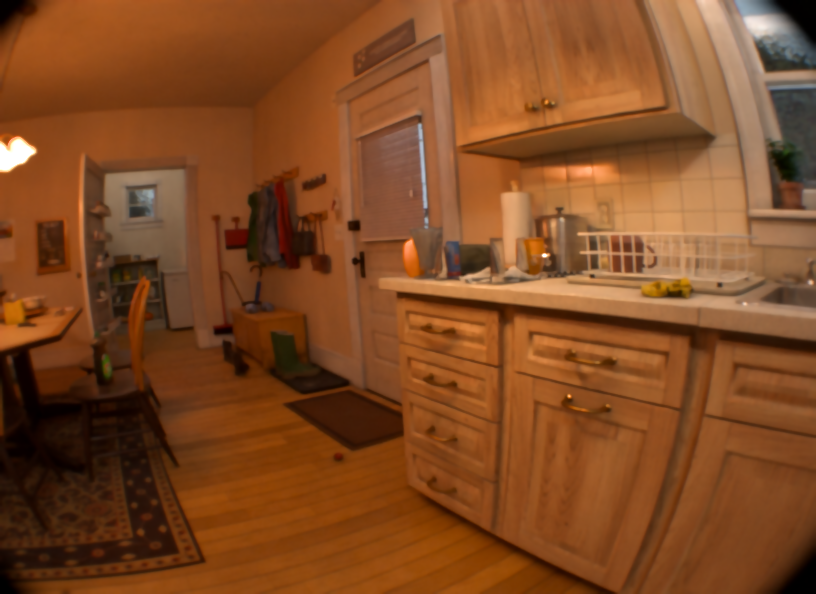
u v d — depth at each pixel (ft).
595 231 4.674
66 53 6.428
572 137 4.060
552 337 3.002
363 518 4.629
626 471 2.531
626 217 4.315
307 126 10.306
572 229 4.304
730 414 1.916
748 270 3.218
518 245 3.923
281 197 11.108
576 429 2.862
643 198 4.098
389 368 8.644
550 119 3.648
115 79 8.823
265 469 5.858
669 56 2.642
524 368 3.213
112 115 11.143
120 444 6.275
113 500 4.490
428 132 6.745
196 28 7.215
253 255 12.987
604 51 2.984
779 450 1.627
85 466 5.295
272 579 3.411
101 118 10.949
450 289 3.628
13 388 5.047
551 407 3.065
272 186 11.575
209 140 13.173
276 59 9.820
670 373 2.249
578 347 2.813
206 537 4.038
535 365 3.124
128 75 8.817
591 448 2.759
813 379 1.502
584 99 3.307
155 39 7.235
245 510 4.715
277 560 3.745
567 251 4.348
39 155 9.960
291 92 10.968
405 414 4.612
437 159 6.683
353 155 8.686
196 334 13.851
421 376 4.305
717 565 1.827
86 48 6.569
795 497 1.479
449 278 4.099
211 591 3.093
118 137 11.427
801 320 1.486
